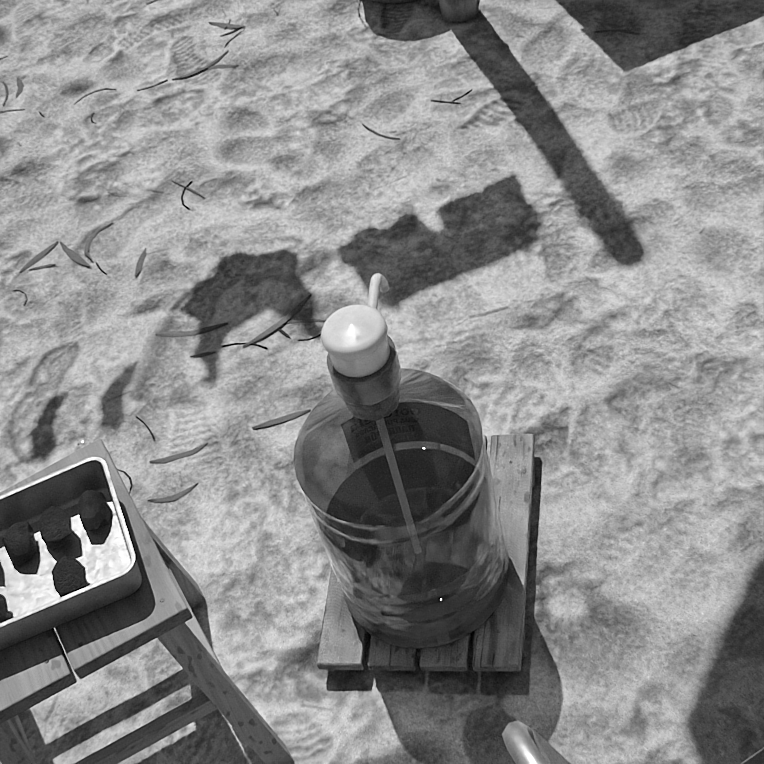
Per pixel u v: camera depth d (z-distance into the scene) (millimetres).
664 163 2718
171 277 2777
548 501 2248
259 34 3294
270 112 3079
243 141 3023
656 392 2349
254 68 3209
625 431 2312
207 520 2358
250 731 1928
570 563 2161
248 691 2123
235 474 2415
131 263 2830
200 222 2870
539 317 2514
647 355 2407
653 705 1968
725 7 3031
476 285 2596
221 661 2168
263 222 2830
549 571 2159
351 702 2071
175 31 3381
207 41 3319
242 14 3374
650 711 1963
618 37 3022
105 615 1713
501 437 2290
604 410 2348
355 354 1683
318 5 3327
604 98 2890
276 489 2374
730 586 2075
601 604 2100
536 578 2156
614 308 2491
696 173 2687
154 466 2464
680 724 1940
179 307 2716
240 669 2153
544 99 2920
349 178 2867
